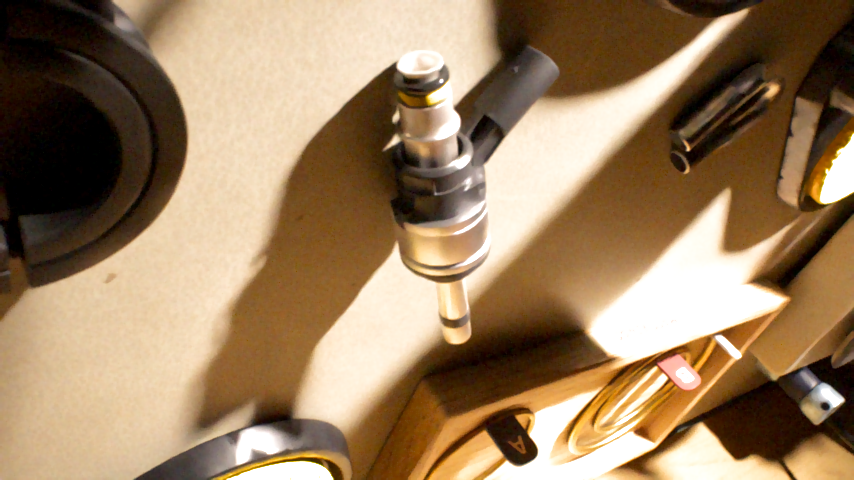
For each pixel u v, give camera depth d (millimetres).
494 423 274
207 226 131
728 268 323
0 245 95
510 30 139
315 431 200
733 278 338
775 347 382
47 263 101
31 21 78
